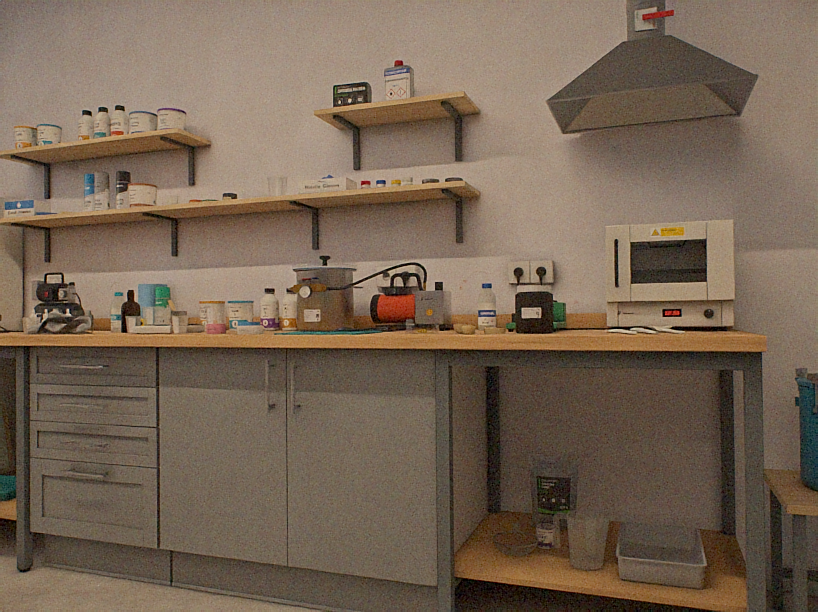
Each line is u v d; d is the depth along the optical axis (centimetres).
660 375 240.8
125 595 228.9
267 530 216.4
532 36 257.6
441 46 270.3
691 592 179.8
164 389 230.9
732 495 225.7
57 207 340.2
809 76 225.4
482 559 205.6
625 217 245.4
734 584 184.8
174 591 231.9
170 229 315.8
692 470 237.0
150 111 320.4
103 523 240.7
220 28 307.0
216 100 307.4
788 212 227.2
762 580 165.5
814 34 225.0
